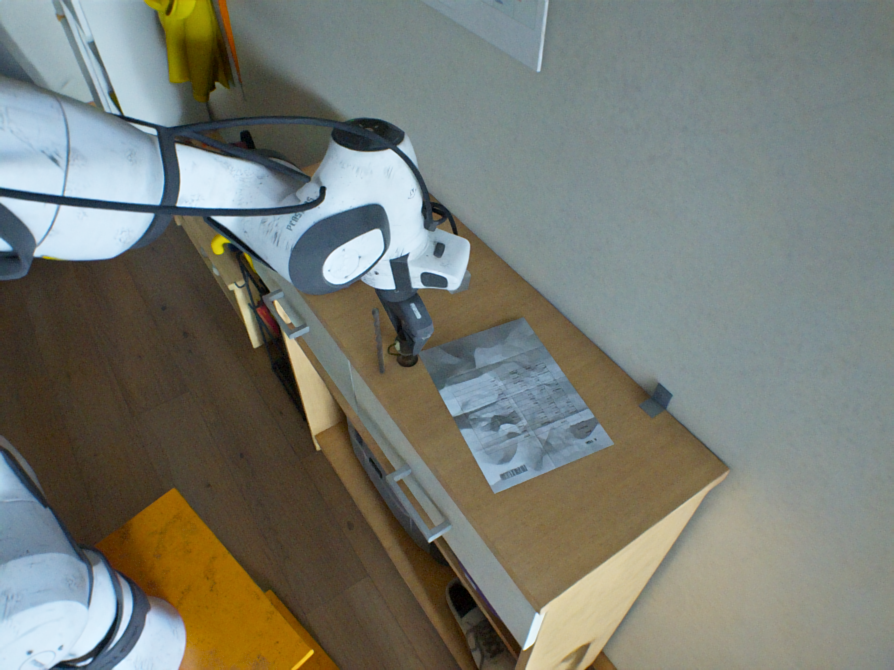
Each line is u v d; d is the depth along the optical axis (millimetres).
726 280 656
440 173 1076
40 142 371
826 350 590
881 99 458
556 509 739
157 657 763
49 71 2757
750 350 669
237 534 1622
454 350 894
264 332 2006
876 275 519
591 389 851
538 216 890
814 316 586
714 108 580
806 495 689
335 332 917
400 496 858
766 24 506
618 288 810
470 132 943
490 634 1323
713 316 693
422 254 699
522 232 942
